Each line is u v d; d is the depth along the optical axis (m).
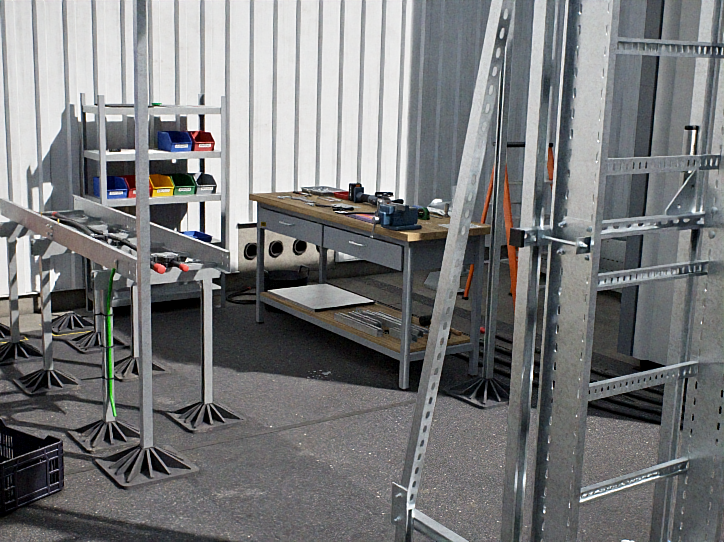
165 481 4.208
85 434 4.626
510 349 6.329
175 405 5.134
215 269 4.800
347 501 4.071
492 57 2.624
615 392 2.760
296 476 4.301
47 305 5.287
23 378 5.409
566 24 2.424
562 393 2.586
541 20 2.463
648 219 2.753
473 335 5.707
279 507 3.997
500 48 2.628
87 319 6.584
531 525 2.697
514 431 2.687
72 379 5.368
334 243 5.881
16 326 5.831
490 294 5.339
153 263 4.368
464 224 2.806
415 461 3.087
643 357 5.882
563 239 2.526
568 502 2.605
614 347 6.463
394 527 3.854
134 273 4.288
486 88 2.654
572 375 2.550
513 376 2.670
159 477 4.209
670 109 5.576
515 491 2.715
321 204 6.232
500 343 6.460
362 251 5.647
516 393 2.666
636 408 5.289
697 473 2.994
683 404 5.378
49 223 5.191
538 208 2.587
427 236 5.310
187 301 7.339
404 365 5.442
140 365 4.235
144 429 4.278
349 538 3.754
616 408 5.205
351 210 6.017
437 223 5.620
